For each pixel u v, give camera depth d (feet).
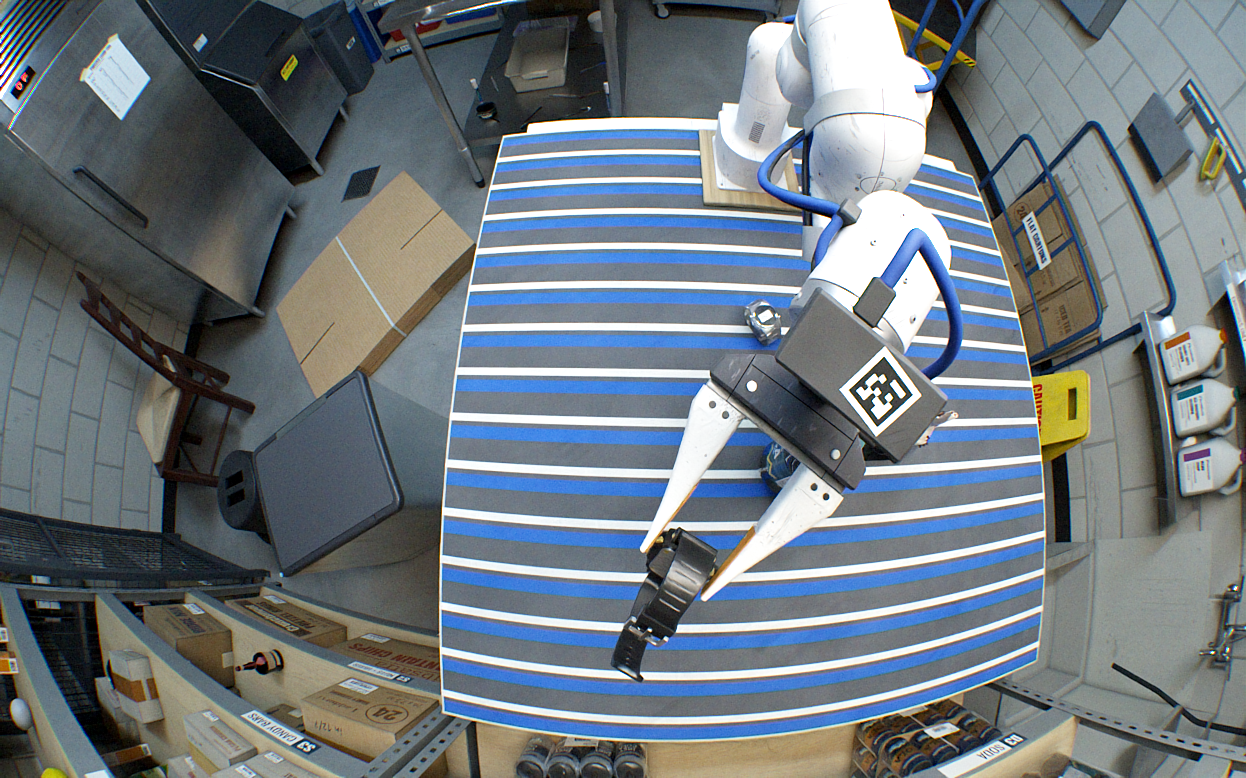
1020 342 1.992
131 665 1.110
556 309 2.132
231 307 4.578
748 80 1.665
